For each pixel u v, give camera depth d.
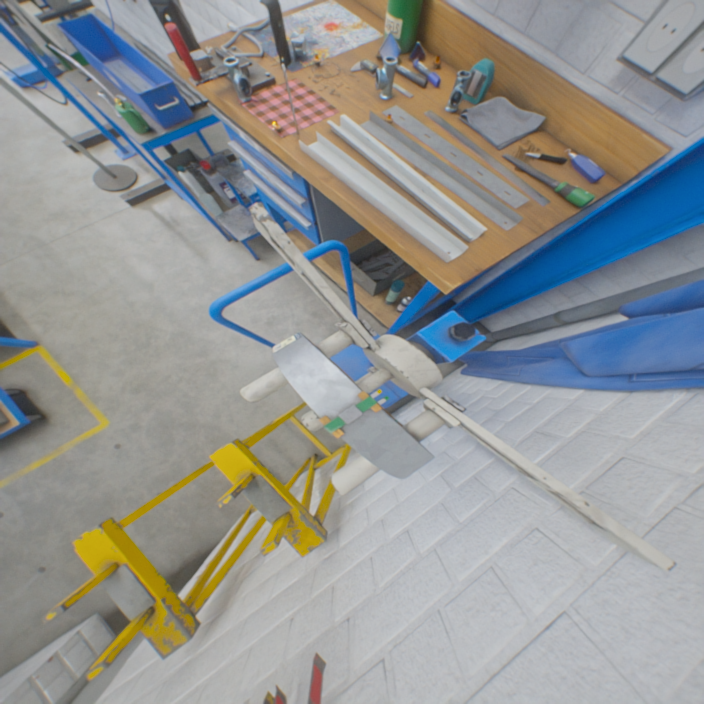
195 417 1.245
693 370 0.348
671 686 0.158
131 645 0.972
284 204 0.812
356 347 1.189
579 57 0.458
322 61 0.576
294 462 1.218
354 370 1.165
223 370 1.299
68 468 1.175
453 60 0.576
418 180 0.494
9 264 1.377
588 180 0.531
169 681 0.425
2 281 1.355
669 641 0.174
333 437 1.250
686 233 0.537
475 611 0.257
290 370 0.234
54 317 1.324
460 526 0.371
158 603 0.446
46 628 1.045
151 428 1.226
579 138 0.527
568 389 0.536
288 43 0.581
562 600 0.227
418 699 0.221
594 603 0.213
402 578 0.344
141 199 1.475
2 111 1.591
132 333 1.322
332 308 0.306
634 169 0.504
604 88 0.467
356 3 0.622
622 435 0.352
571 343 0.472
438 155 0.532
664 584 0.199
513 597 0.251
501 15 0.486
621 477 0.297
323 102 0.549
